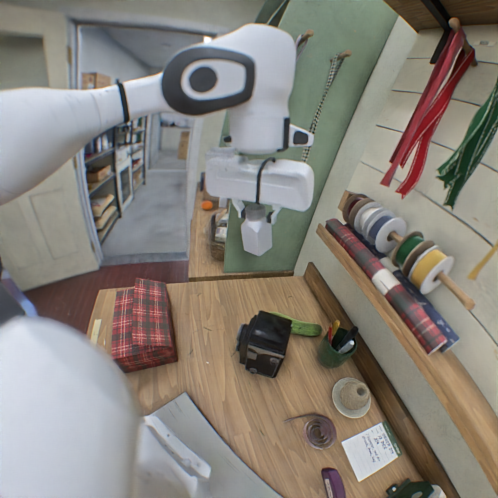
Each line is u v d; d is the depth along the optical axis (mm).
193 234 831
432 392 369
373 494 300
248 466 289
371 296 356
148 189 2639
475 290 278
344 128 505
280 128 223
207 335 465
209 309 522
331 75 333
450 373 270
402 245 312
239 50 114
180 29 432
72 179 672
